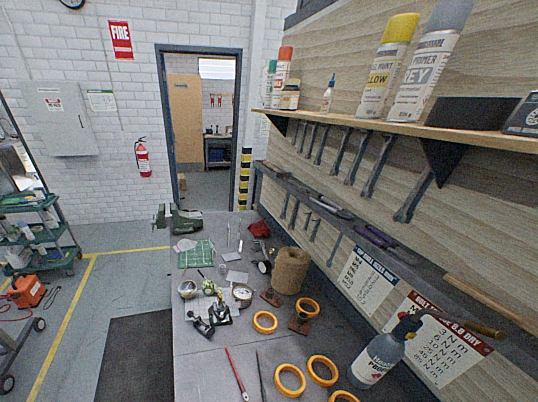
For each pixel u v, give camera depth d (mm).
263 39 2524
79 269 2540
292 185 1069
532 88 386
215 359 768
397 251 586
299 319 869
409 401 669
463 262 508
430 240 570
